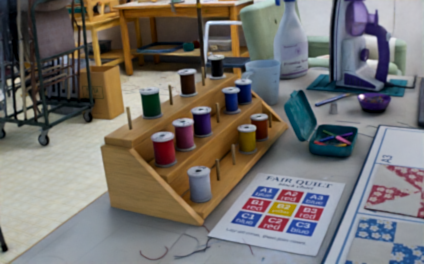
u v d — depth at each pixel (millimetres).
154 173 618
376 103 941
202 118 725
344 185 681
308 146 827
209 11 4149
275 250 548
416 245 506
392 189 631
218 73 881
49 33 2986
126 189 646
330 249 521
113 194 662
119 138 632
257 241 567
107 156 639
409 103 1007
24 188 2538
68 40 3149
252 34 2400
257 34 2398
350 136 848
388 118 929
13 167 2825
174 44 5053
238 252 550
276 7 2610
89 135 3262
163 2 4441
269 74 1018
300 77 1267
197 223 610
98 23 4449
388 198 610
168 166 642
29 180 2632
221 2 4011
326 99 1071
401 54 2710
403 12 3645
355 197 624
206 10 4128
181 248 566
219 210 645
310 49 2955
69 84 3465
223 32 4872
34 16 2756
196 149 694
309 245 549
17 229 2129
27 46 2962
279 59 1231
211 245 568
